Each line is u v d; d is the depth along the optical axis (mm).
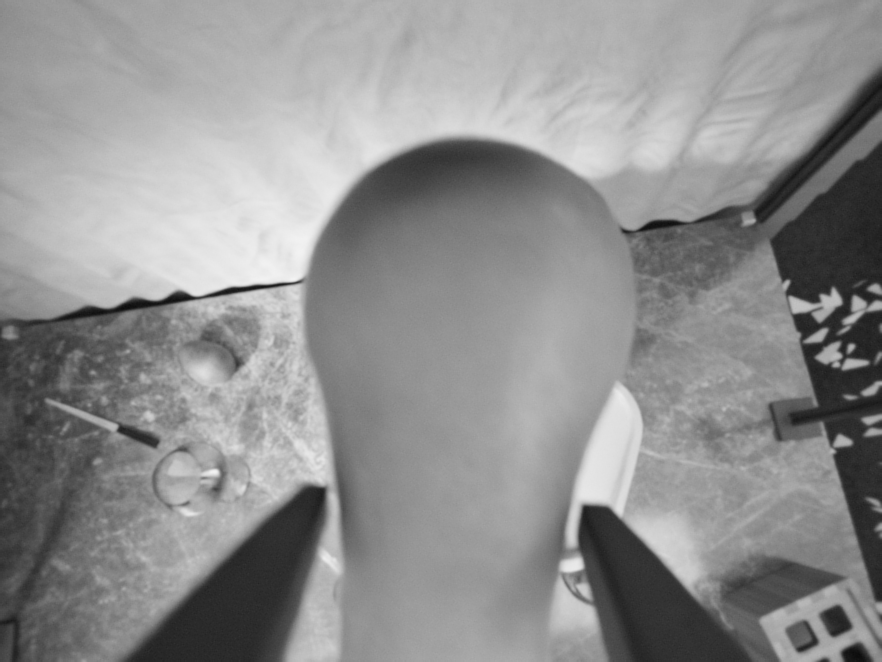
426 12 485
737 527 836
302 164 682
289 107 572
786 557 820
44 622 903
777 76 615
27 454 974
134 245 808
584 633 823
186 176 660
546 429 88
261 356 974
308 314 102
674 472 863
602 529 93
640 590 80
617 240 100
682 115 658
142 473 946
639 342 915
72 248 801
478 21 498
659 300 928
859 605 685
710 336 906
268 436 939
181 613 72
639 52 549
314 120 595
